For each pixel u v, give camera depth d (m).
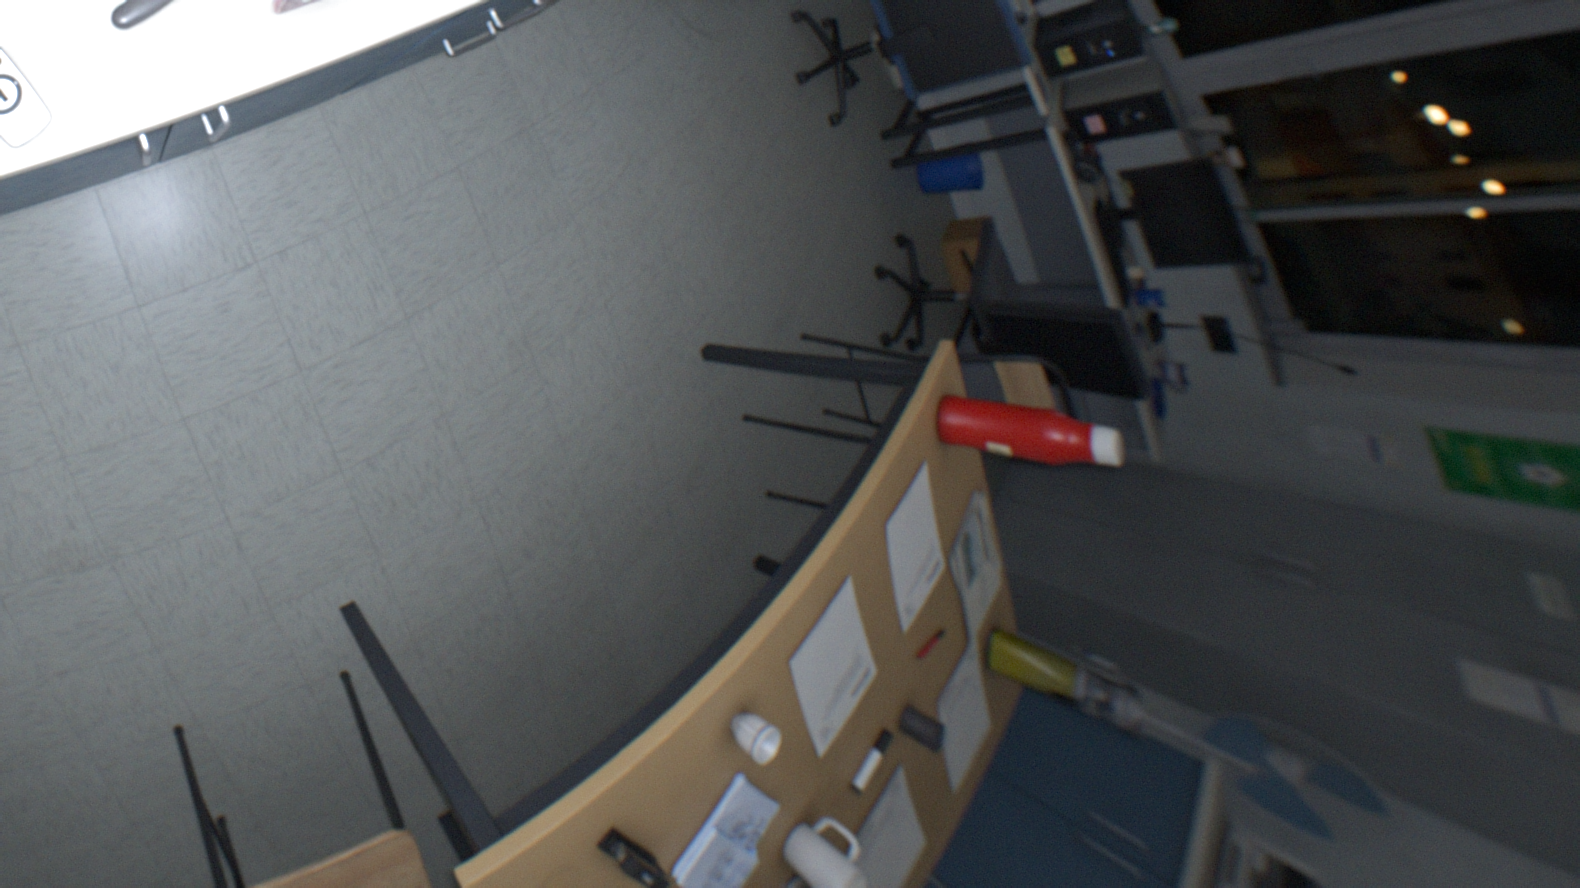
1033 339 0.642
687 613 0.849
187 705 0.788
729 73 1.586
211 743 0.738
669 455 1.077
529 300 1.262
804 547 0.453
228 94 0.498
